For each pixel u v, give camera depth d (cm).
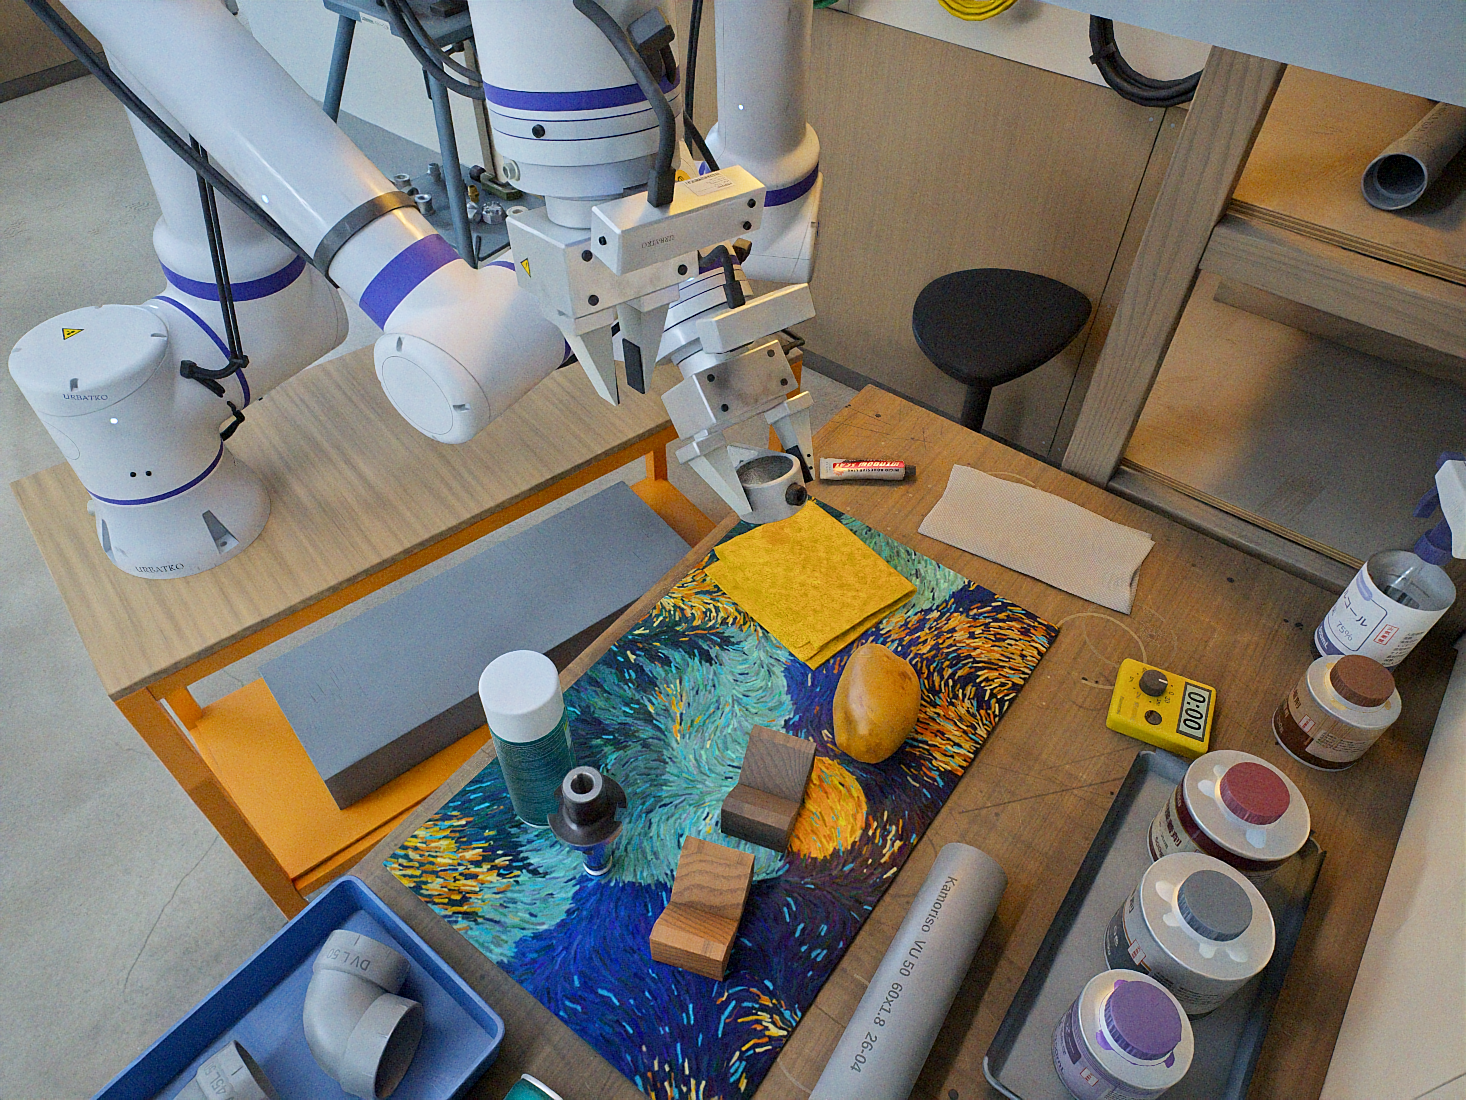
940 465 121.4
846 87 213.7
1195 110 90.4
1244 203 96.2
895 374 253.5
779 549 108.7
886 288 239.0
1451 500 86.8
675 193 48.4
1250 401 129.3
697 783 91.1
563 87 46.6
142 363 107.8
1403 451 123.2
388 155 326.4
